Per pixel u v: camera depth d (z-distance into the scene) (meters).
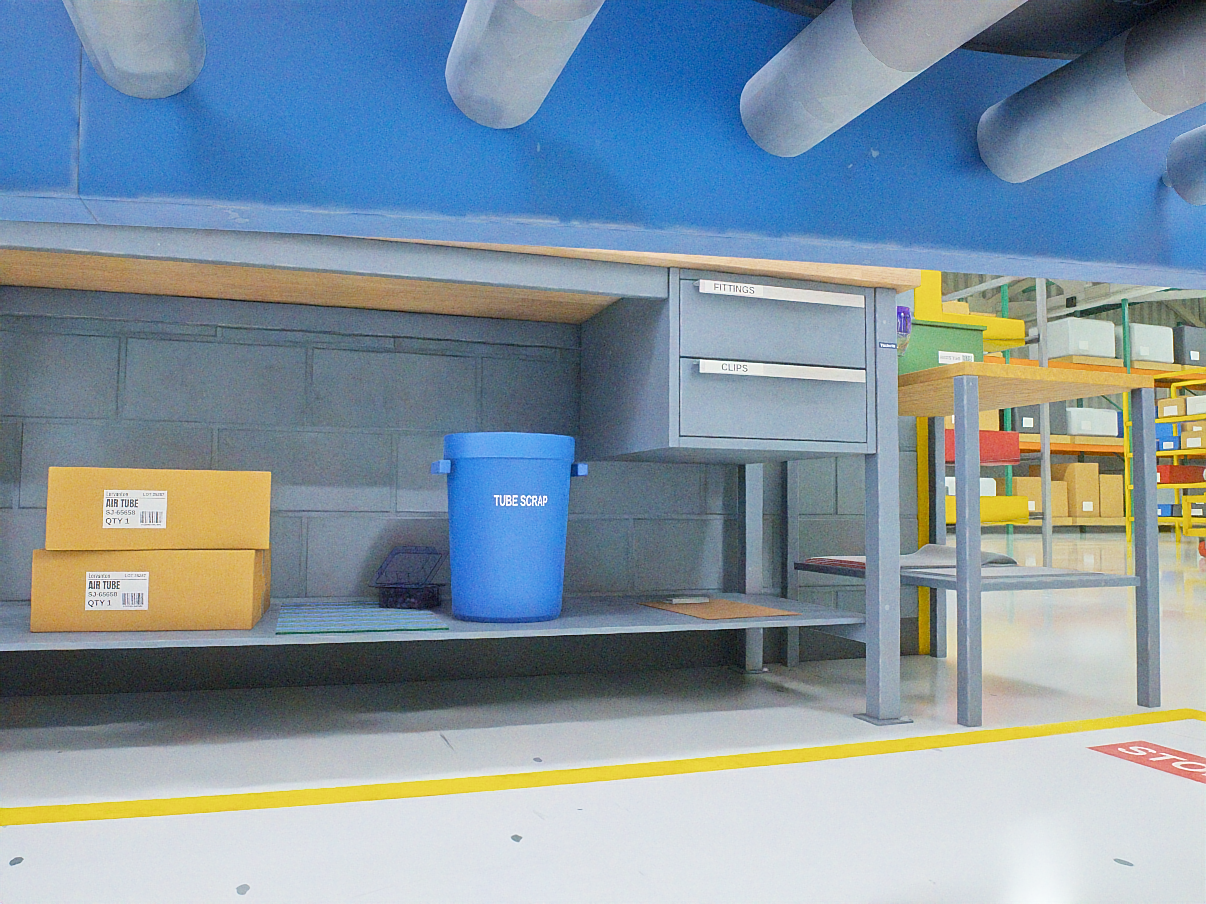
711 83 0.487
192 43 0.361
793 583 2.444
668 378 1.701
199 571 1.574
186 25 0.345
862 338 1.836
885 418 1.836
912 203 0.524
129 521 1.544
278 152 0.414
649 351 1.799
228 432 2.080
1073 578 1.900
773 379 1.766
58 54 0.387
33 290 1.884
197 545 1.585
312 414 2.142
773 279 1.779
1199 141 0.544
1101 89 0.435
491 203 0.445
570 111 0.461
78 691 1.949
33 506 1.944
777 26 0.503
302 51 0.420
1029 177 0.516
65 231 1.394
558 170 0.457
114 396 2.008
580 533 2.332
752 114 0.459
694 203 0.480
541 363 2.326
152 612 1.550
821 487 2.562
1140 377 1.953
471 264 1.596
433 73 0.439
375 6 0.432
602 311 2.091
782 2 0.438
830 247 0.518
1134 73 0.416
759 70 0.466
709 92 0.487
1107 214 0.573
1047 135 0.474
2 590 1.914
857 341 1.832
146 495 1.557
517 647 2.263
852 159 0.513
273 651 2.083
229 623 1.582
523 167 0.451
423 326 2.142
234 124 0.409
